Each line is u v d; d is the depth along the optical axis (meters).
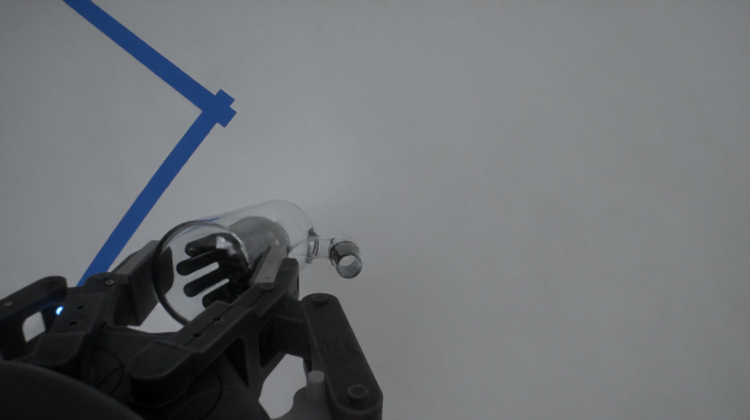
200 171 0.397
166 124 0.399
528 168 0.401
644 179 0.401
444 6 0.410
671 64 0.410
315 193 0.397
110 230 0.392
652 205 0.400
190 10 0.407
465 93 0.405
